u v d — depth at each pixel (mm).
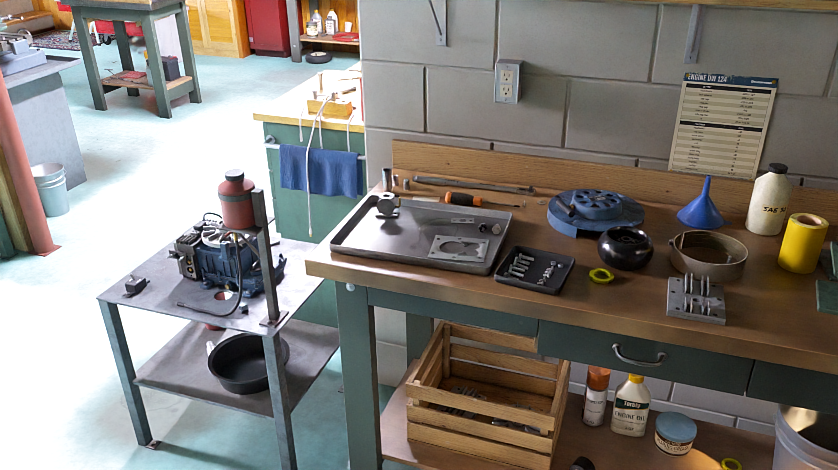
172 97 5325
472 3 1850
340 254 1683
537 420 1859
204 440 2376
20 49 3644
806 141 1730
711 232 1666
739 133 1772
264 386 2170
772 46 1659
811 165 1751
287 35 6769
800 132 1725
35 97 3852
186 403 2538
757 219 1733
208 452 2328
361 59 2036
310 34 6596
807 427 1907
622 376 2234
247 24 6731
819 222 1562
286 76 6269
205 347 2378
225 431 2412
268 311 1944
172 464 2284
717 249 1677
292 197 2686
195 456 2313
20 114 3778
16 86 3729
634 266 1585
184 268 2128
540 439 1886
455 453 2020
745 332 1392
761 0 1430
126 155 4654
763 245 1697
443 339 2219
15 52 3623
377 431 1949
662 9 1704
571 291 1529
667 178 1868
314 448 2338
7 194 3356
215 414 2486
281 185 2576
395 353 2518
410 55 1975
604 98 1848
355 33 6705
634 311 1460
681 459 1990
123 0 4905
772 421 2125
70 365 2735
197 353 2350
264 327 1931
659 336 1435
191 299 2057
